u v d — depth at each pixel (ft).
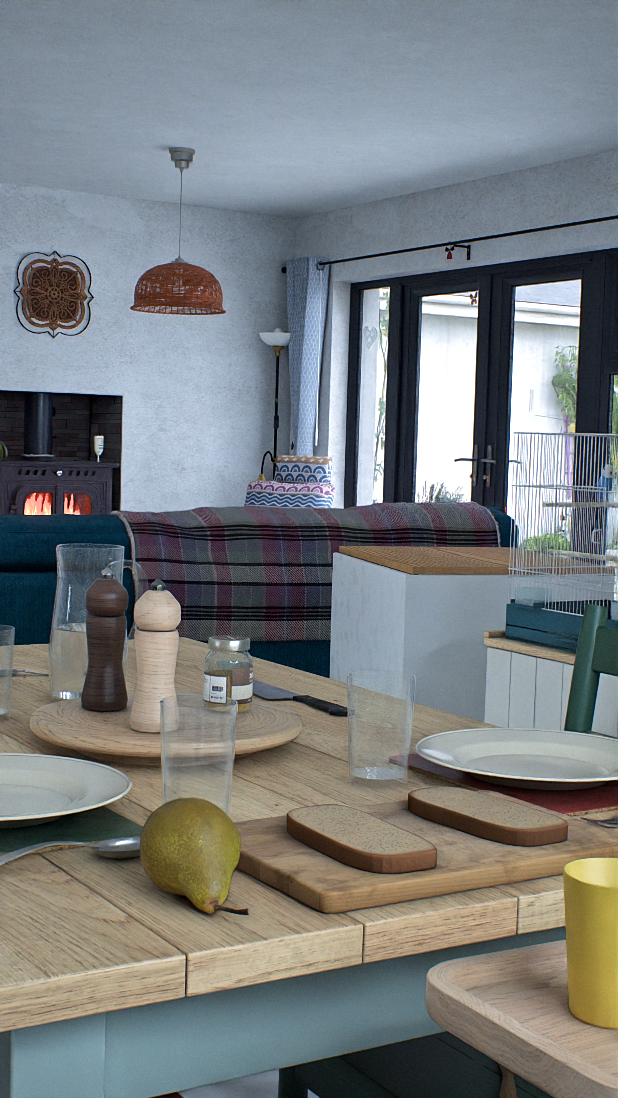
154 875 3.839
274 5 16.304
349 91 20.209
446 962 3.412
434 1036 5.563
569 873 3.290
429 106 20.962
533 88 19.723
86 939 3.542
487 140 23.179
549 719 11.250
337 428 30.971
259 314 31.598
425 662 13.634
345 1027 4.013
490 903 3.930
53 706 5.890
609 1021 3.161
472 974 3.412
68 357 29.438
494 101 20.537
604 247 24.187
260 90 20.308
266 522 18.650
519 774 5.307
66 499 30.847
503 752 5.650
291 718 5.790
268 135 23.308
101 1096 3.555
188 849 3.786
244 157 25.198
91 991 3.343
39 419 29.938
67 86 20.419
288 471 30.021
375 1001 4.058
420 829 4.414
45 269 29.033
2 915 3.698
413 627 13.580
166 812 3.866
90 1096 3.540
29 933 3.572
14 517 17.248
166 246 30.360
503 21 16.651
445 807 4.476
